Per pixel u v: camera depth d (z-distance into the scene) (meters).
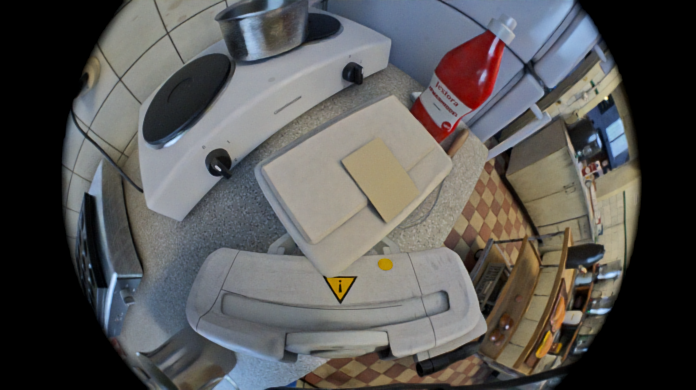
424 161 0.085
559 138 0.688
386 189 0.073
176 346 0.057
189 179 0.147
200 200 0.187
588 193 0.518
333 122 0.080
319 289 0.090
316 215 0.066
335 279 0.097
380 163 0.075
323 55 0.199
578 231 0.623
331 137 0.076
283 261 0.105
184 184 0.143
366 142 0.078
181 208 0.153
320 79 0.212
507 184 1.387
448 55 0.148
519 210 1.349
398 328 0.068
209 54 0.172
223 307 0.067
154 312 0.100
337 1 0.291
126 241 0.103
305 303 0.081
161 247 0.149
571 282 0.294
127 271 0.076
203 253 0.166
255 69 0.178
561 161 0.679
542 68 0.116
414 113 0.248
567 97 0.550
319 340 0.054
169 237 0.158
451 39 0.217
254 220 0.194
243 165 0.213
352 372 0.734
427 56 0.283
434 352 0.060
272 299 0.079
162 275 0.134
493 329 0.495
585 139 0.421
